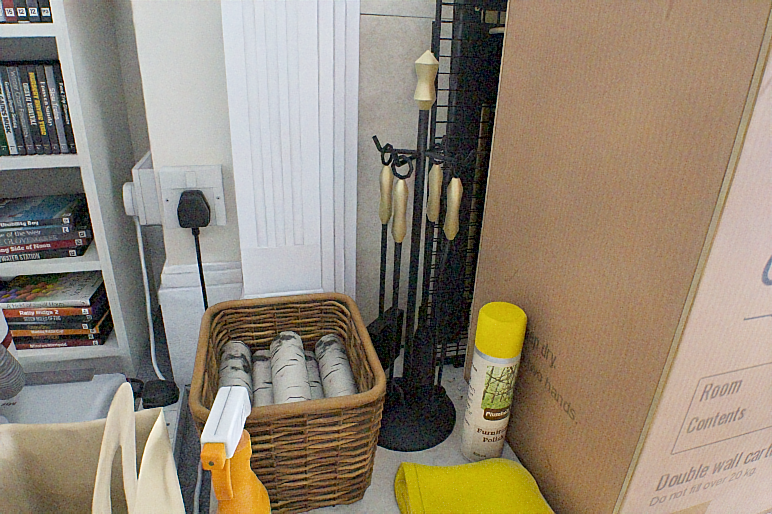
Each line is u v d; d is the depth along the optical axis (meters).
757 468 0.511
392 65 0.699
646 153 0.401
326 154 0.677
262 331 0.690
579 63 0.471
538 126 0.548
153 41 0.630
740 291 0.378
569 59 0.485
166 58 0.642
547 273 0.556
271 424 0.487
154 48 0.633
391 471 0.628
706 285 0.364
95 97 0.720
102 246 0.739
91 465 0.392
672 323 0.388
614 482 0.467
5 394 0.511
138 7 0.610
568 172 0.504
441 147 0.604
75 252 0.758
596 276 0.475
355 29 0.648
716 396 0.429
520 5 0.559
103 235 0.733
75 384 0.717
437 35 0.638
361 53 0.683
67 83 0.640
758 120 0.313
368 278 0.831
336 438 0.518
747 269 0.370
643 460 0.437
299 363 0.619
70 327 0.791
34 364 0.808
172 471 0.413
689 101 0.355
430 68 0.522
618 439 0.458
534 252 0.578
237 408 0.409
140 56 0.633
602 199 0.458
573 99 0.485
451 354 0.873
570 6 0.475
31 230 0.723
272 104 0.633
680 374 0.399
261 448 0.500
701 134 0.348
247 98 0.619
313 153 0.668
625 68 0.414
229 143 0.706
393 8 0.668
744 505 0.539
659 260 0.397
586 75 0.463
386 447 0.663
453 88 0.713
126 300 0.823
